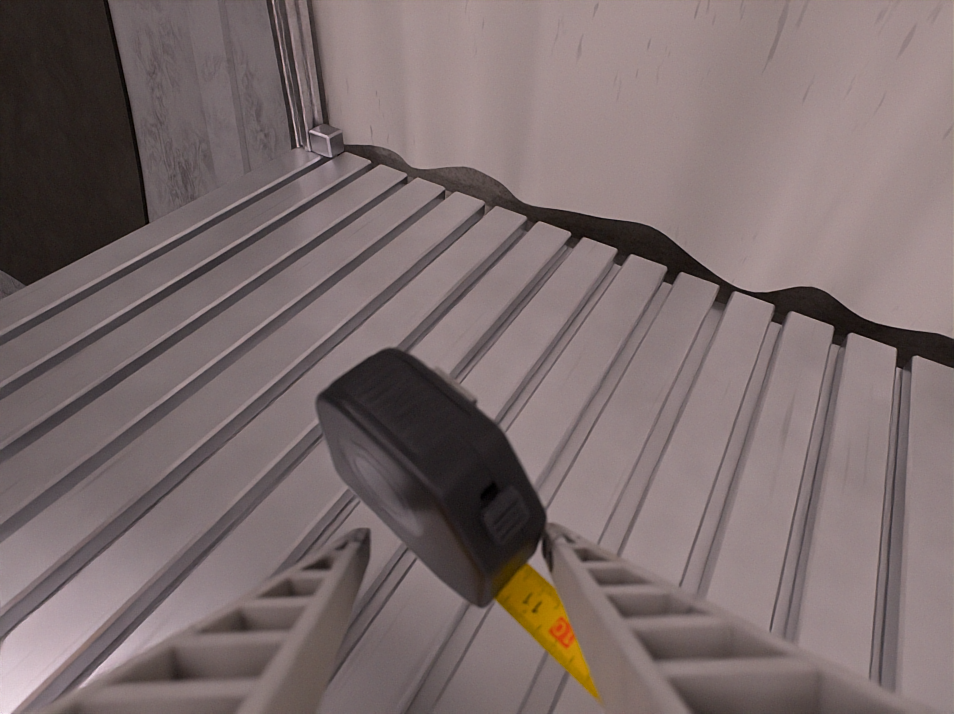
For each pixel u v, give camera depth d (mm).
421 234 386
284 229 379
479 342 322
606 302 347
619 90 355
